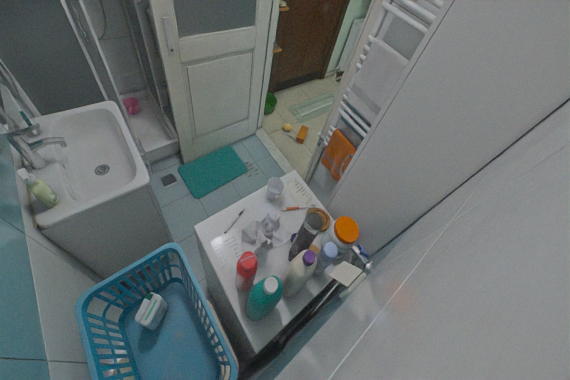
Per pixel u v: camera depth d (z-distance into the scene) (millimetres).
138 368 885
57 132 1133
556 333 91
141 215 1169
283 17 2311
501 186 326
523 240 166
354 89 1233
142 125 2190
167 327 971
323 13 2636
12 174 861
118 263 1313
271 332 828
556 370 80
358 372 199
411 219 835
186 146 2000
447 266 238
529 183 250
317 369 297
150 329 938
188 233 1812
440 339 147
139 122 2201
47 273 809
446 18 559
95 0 1727
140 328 951
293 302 897
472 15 521
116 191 991
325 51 3101
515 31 478
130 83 2256
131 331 939
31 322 635
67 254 1018
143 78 2301
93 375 673
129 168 1209
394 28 1060
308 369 330
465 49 552
